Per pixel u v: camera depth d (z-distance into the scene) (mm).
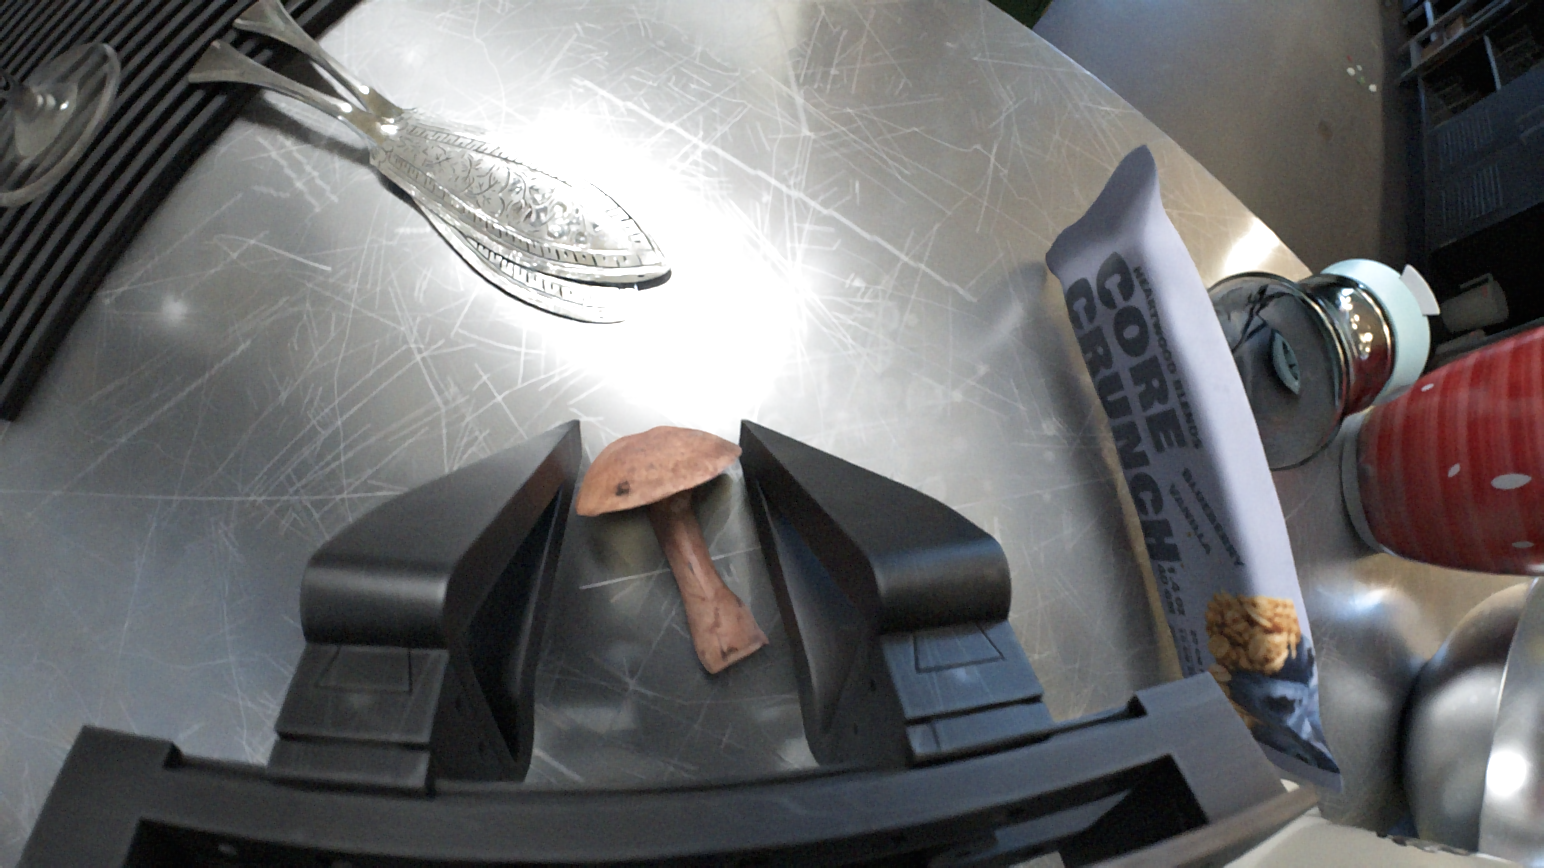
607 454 127
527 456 107
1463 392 140
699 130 170
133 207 125
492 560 80
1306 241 1487
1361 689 178
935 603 76
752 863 58
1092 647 161
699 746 138
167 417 125
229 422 129
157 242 132
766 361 160
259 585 124
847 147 178
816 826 56
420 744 54
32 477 110
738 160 170
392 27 159
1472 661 146
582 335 152
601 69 169
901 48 191
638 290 157
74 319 122
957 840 67
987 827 64
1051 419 172
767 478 123
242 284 136
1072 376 176
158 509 120
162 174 130
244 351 133
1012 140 191
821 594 115
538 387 148
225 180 140
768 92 177
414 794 51
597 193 154
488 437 143
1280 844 134
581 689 136
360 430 137
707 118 171
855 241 172
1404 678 184
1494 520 126
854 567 82
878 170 178
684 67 174
